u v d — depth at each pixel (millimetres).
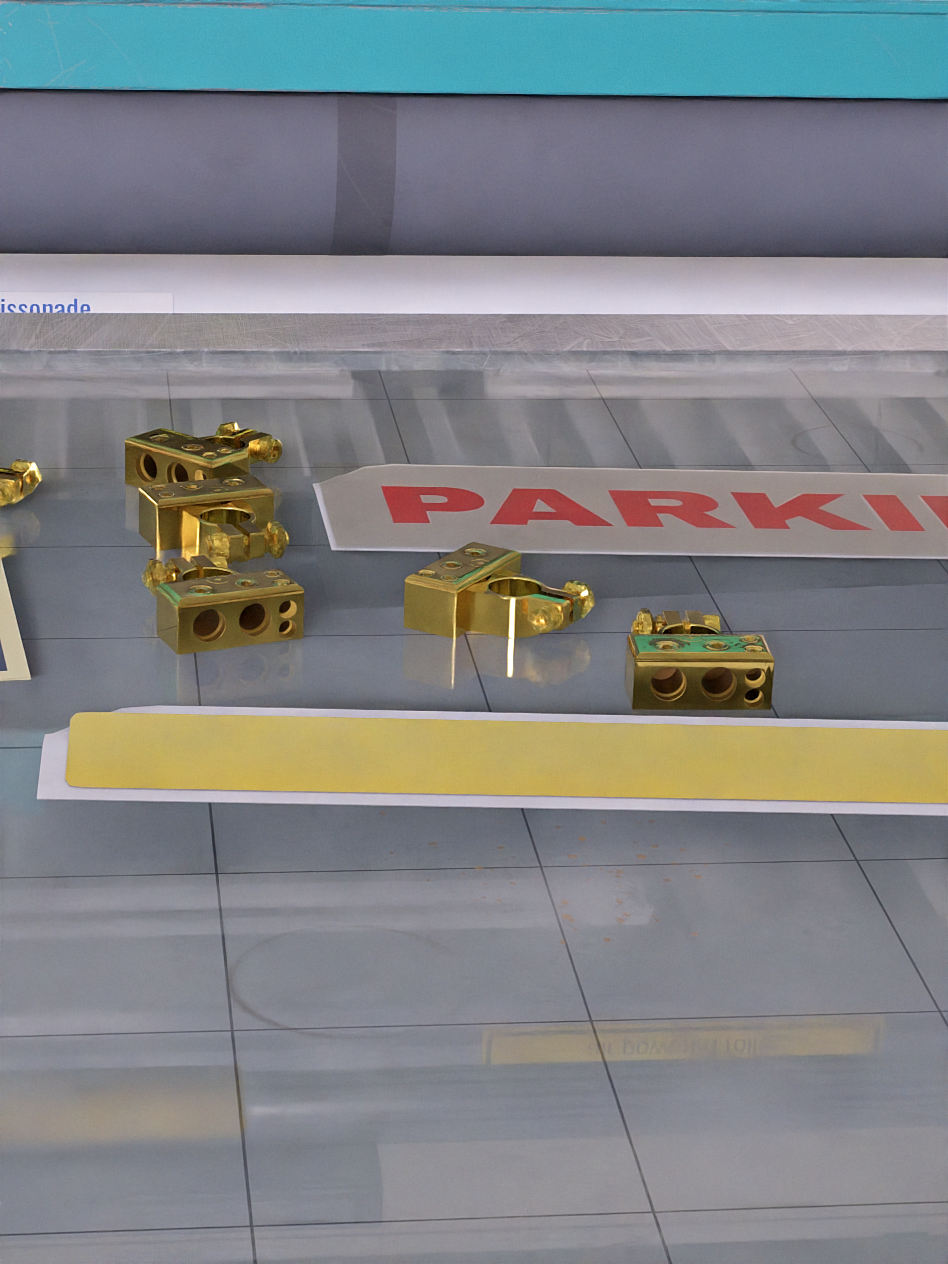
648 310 1604
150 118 1300
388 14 1283
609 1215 765
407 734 994
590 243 1360
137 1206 761
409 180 1321
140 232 1329
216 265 1594
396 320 1508
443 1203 767
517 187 1329
